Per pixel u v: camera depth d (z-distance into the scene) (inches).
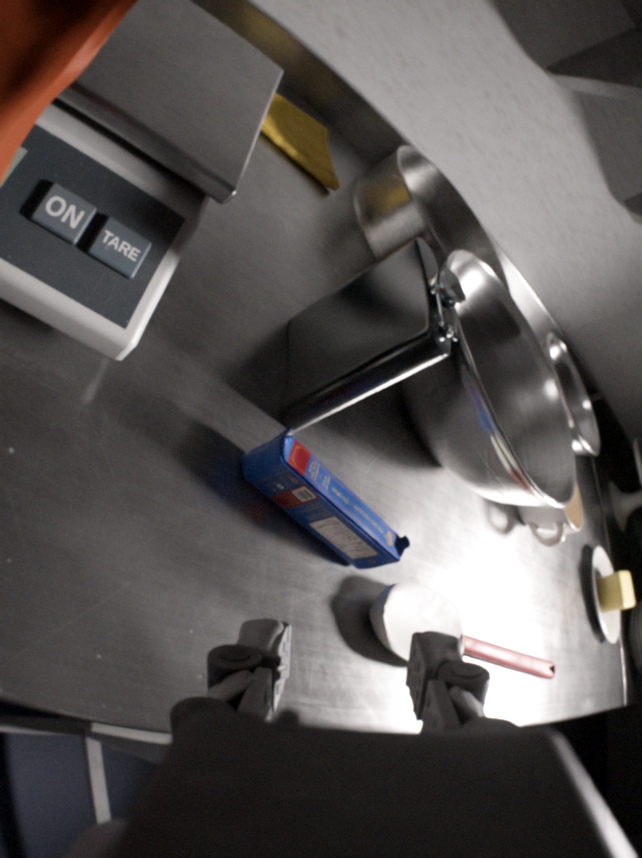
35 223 7.38
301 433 13.70
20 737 30.38
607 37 17.09
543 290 33.97
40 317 8.16
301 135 20.01
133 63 8.27
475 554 18.85
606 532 38.06
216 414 11.68
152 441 10.12
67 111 7.55
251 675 4.11
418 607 14.15
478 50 19.49
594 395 43.47
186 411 11.04
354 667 12.22
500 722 3.43
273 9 17.97
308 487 11.15
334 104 22.25
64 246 7.84
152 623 8.74
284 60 19.94
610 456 49.62
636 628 34.74
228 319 12.99
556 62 19.26
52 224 7.52
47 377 8.64
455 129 23.96
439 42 19.37
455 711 3.85
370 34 19.27
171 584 9.36
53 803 29.60
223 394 12.05
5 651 6.44
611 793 106.92
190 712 3.34
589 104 21.07
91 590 8.06
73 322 8.33
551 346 30.62
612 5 15.26
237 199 15.00
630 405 45.22
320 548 12.80
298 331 14.28
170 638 8.91
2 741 29.02
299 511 11.95
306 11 18.14
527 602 21.30
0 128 2.31
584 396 31.74
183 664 8.89
